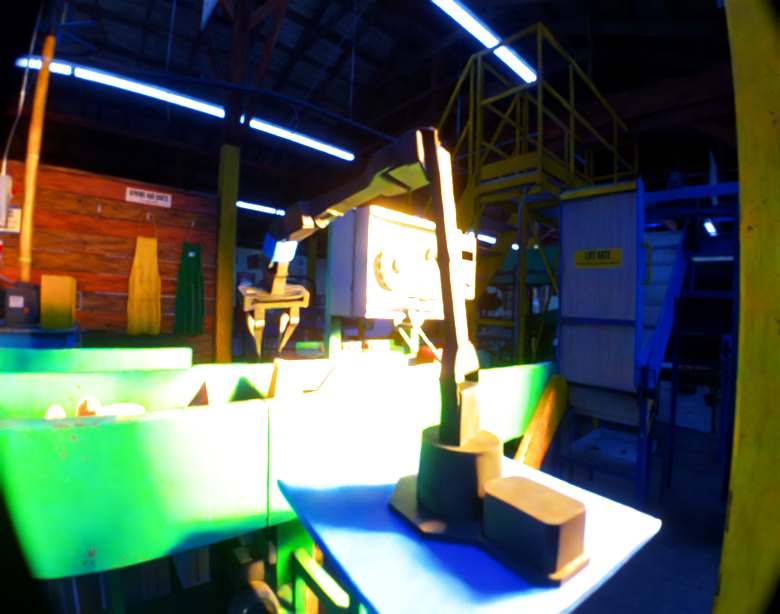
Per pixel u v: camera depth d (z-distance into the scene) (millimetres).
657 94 4125
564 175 3187
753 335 889
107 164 8285
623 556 442
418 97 7150
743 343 906
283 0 3714
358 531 484
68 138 7242
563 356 2491
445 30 7000
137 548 543
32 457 446
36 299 2180
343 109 8775
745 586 850
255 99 4208
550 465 3394
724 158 5339
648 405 2236
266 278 798
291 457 730
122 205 3686
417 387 964
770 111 852
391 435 906
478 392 583
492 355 5517
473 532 475
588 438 2852
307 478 623
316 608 1572
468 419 546
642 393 2135
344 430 814
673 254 3186
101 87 6551
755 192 888
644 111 4238
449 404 523
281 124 8683
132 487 541
